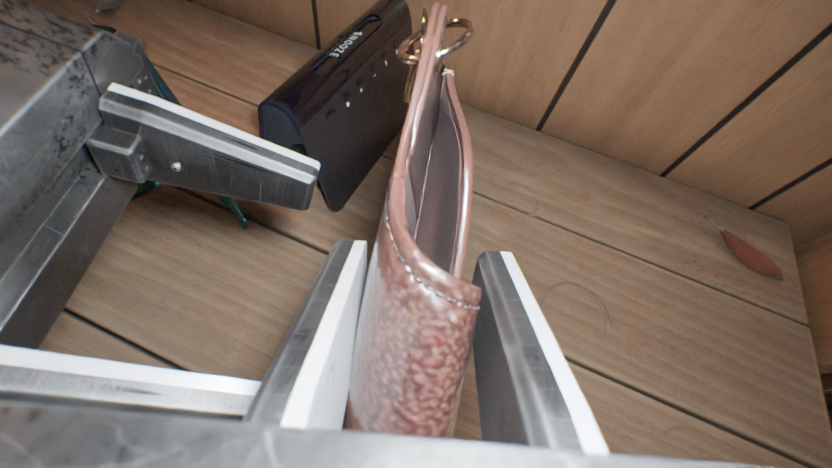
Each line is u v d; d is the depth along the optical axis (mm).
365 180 351
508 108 416
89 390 66
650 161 398
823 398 289
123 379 69
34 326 93
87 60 87
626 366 285
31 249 91
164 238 298
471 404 258
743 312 322
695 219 374
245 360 257
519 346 60
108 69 96
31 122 76
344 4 394
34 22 84
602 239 347
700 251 353
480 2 338
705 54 301
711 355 298
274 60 430
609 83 350
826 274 357
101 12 440
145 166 109
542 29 336
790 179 354
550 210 358
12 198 76
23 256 90
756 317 321
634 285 324
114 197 115
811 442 271
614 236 351
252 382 80
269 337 267
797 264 389
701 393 280
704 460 256
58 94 81
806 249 387
